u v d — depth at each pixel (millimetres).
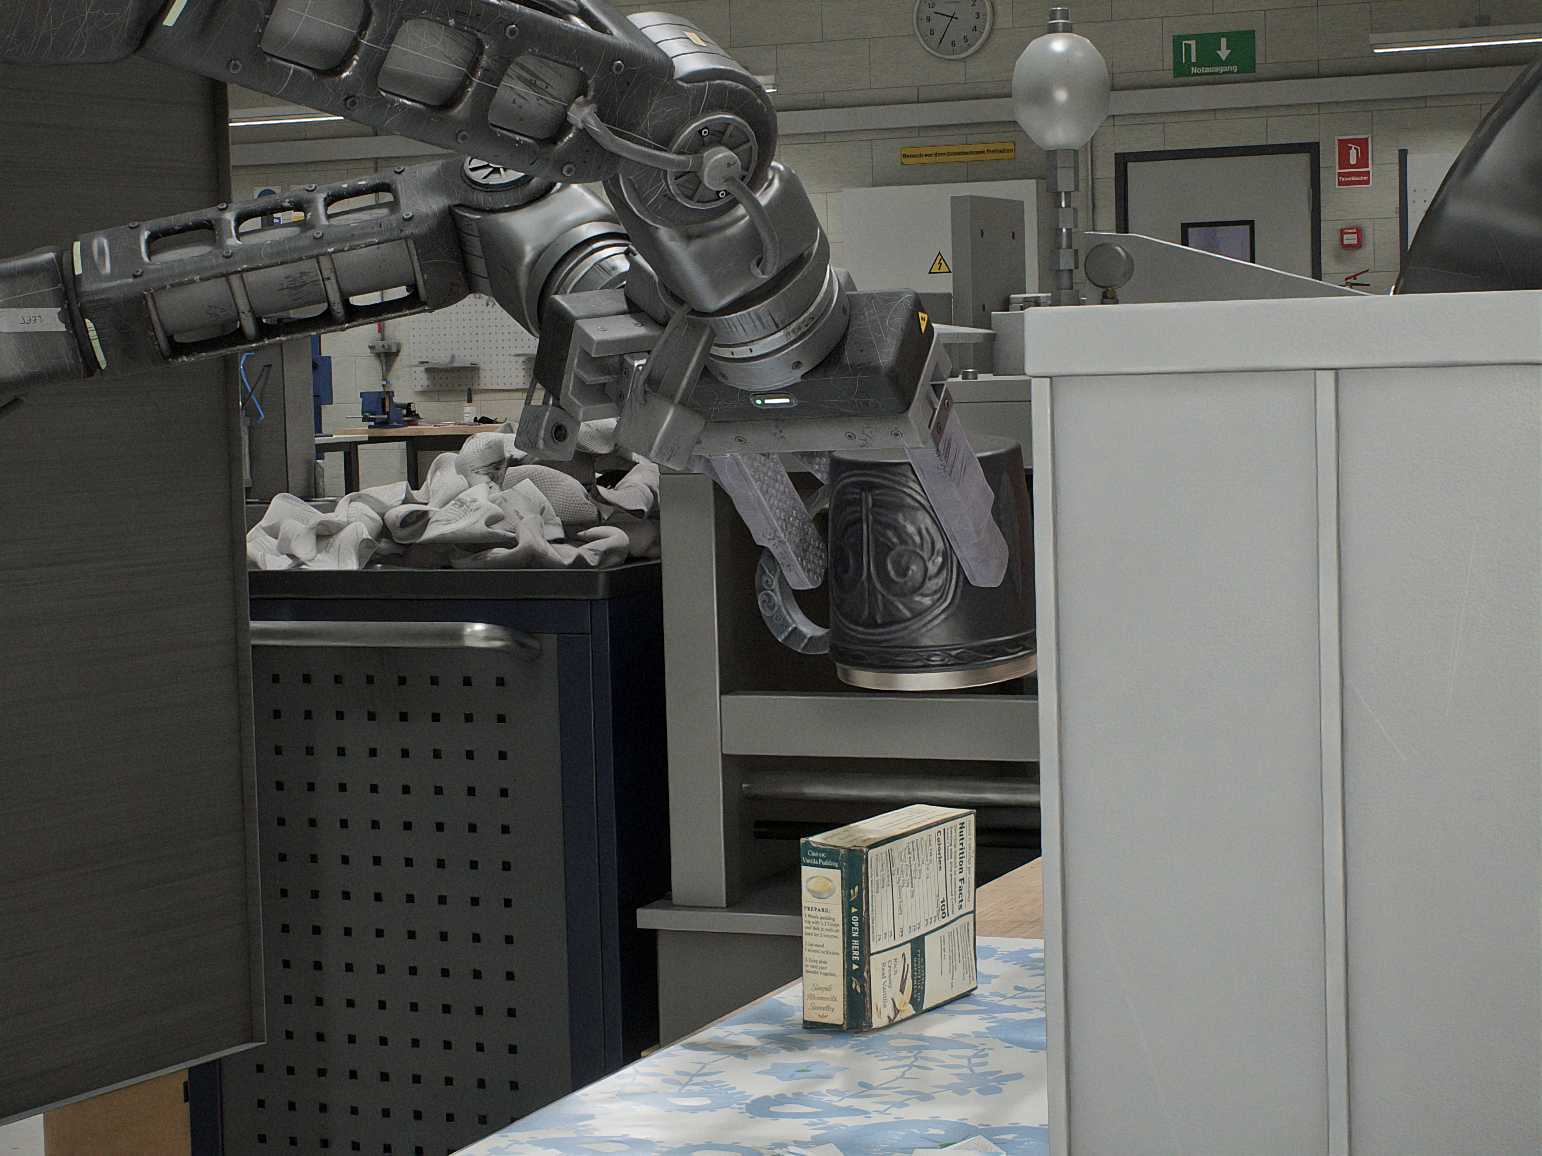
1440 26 14696
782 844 3390
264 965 3376
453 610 3251
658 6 16207
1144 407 905
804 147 15957
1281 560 894
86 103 2997
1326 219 14967
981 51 15560
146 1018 3082
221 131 3151
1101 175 15372
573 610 3198
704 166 1174
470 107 1130
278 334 1655
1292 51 14969
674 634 3168
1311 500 890
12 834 2924
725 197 1195
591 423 3481
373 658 3297
